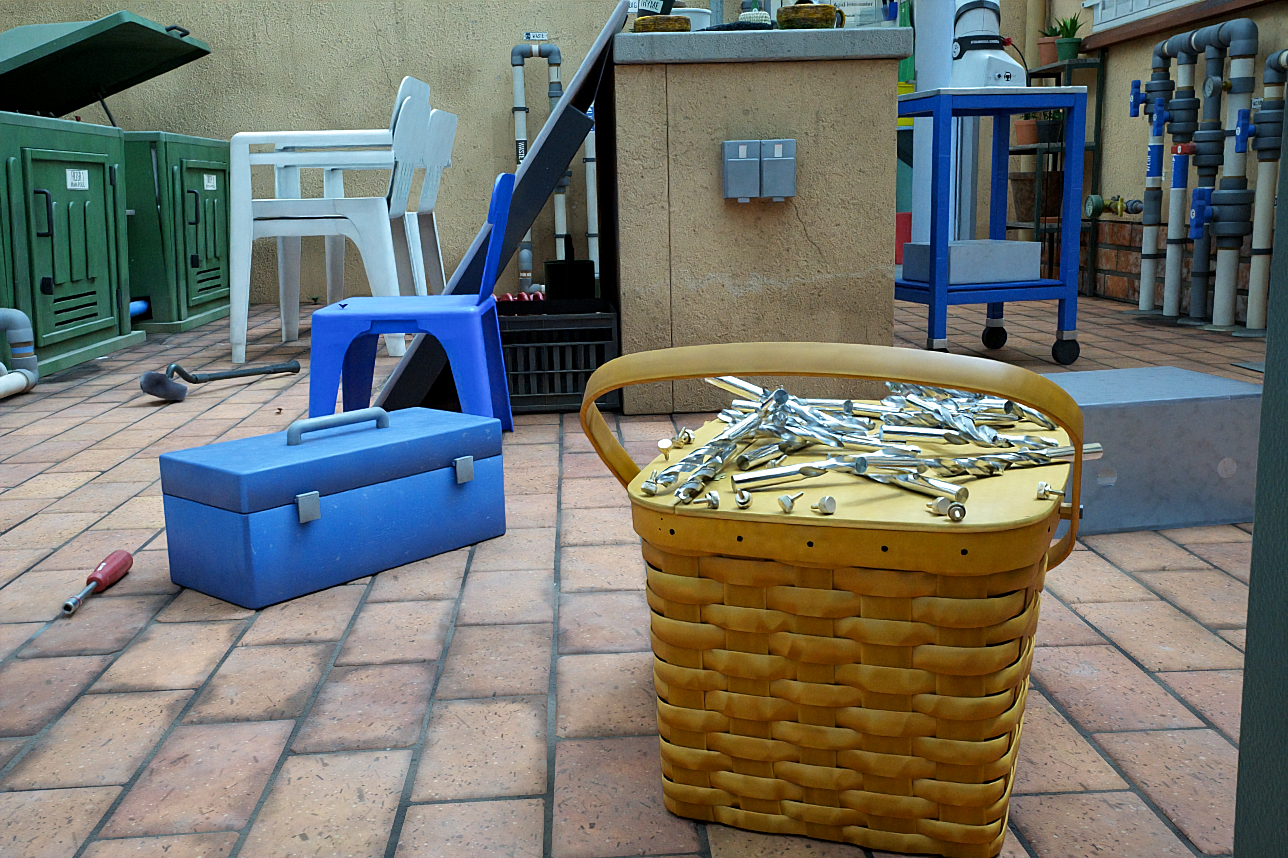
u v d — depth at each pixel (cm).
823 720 91.7
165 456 158.8
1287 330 39.2
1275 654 40.6
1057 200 532.4
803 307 272.5
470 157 580.3
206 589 157.1
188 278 482.2
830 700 90.8
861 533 85.8
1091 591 150.7
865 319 273.8
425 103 397.0
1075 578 155.7
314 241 583.5
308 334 452.2
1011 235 601.4
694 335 272.3
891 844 92.7
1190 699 119.4
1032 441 105.0
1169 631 137.0
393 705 122.1
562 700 122.3
